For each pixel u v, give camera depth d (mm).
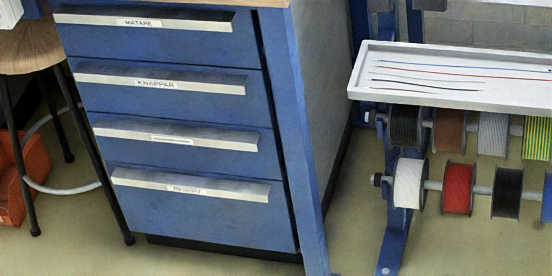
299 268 2225
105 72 1813
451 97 1670
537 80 1700
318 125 2129
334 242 2268
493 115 1793
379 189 2372
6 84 2102
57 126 2465
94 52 1816
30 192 2319
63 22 1733
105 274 2285
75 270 2305
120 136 1925
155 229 2183
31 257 2354
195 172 1995
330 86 2206
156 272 2270
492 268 2146
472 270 2150
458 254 2190
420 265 2183
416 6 1737
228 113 1838
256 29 1678
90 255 2335
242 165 1937
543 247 2167
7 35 2027
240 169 1947
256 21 1674
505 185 1909
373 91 1707
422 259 2195
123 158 2026
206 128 1882
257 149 1846
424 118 1869
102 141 2004
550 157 1769
